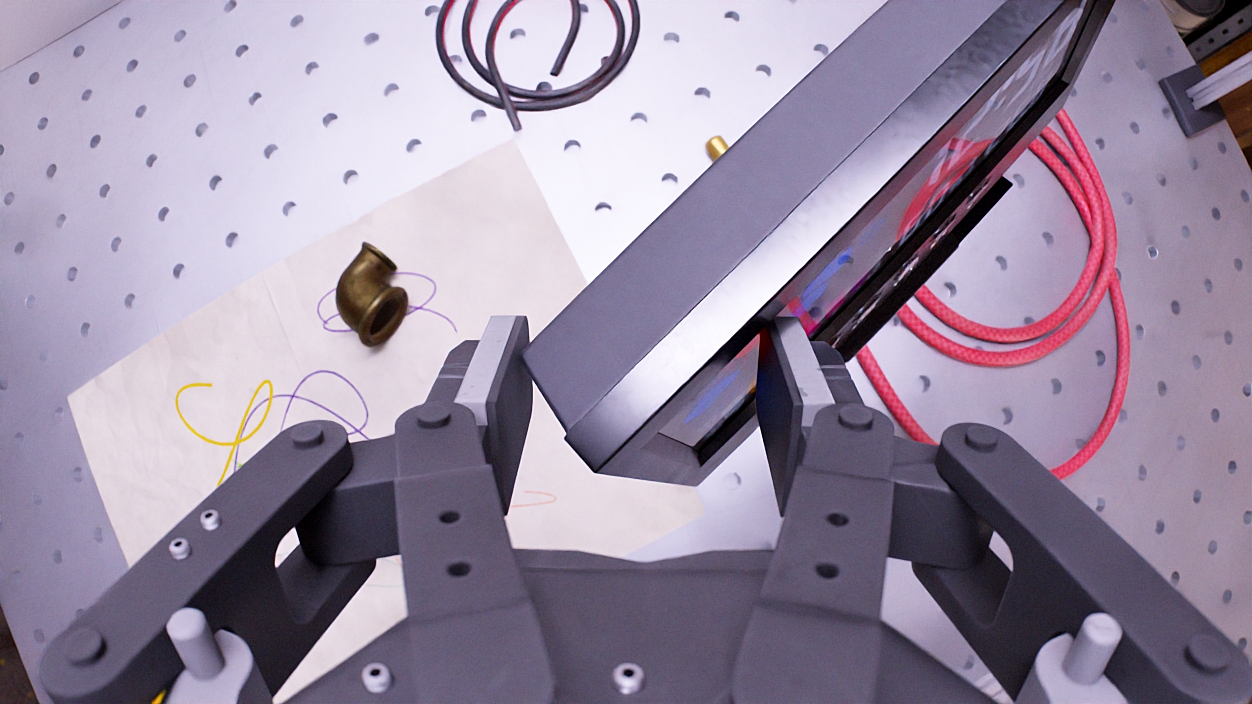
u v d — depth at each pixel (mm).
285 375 523
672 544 525
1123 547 84
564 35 560
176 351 520
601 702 69
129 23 545
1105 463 547
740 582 84
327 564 110
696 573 86
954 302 553
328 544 109
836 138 134
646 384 132
